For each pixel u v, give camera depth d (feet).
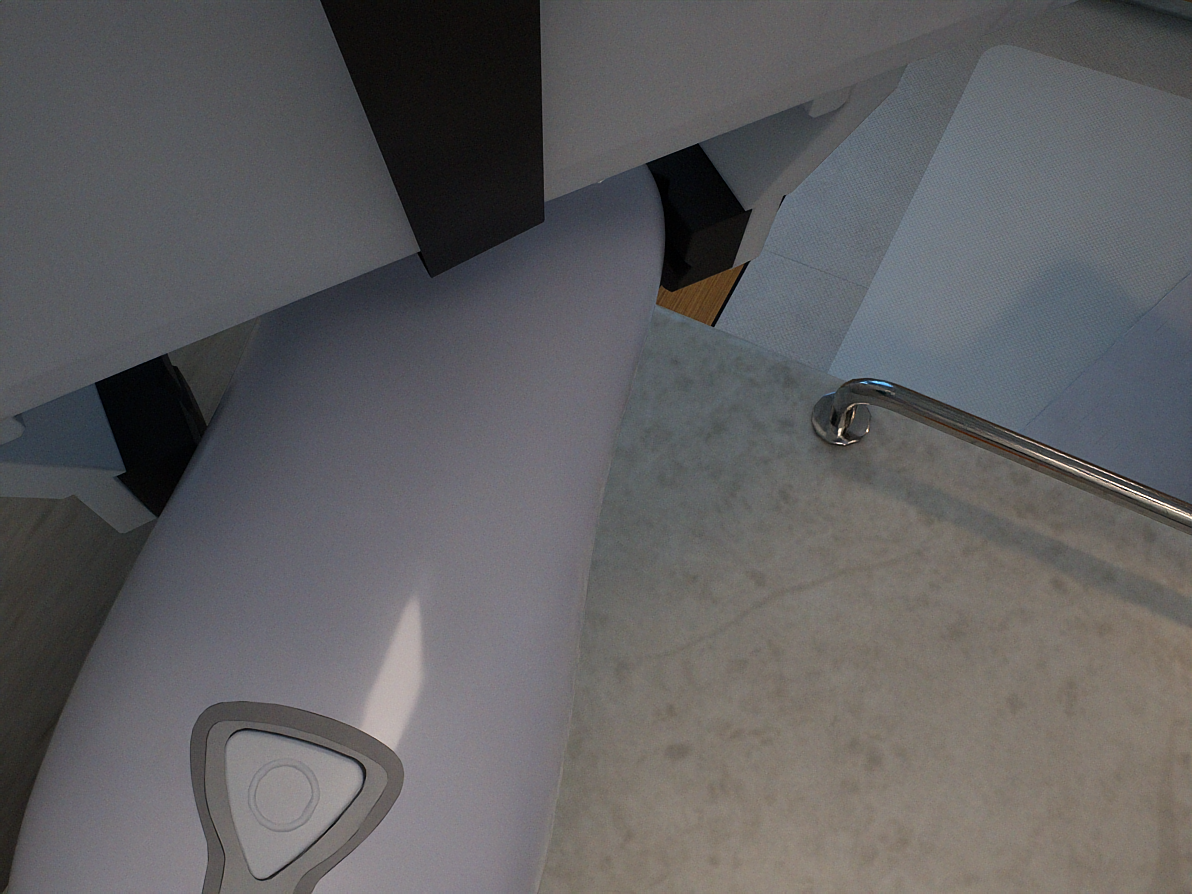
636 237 0.388
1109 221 4.042
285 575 0.301
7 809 1.107
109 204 0.208
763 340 4.028
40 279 0.216
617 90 0.260
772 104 0.306
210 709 0.288
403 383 0.329
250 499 0.311
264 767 0.284
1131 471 3.569
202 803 0.282
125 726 0.289
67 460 0.335
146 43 0.180
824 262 4.139
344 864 0.283
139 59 0.182
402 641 0.301
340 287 0.344
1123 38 4.420
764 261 4.177
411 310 0.341
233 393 0.338
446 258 0.286
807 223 4.226
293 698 0.291
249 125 0.209
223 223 0.230
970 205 4.155
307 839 0.281
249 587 0.300
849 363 3.932
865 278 4.084
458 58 0.187
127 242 0.220
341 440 0.319
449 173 0.233
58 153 0.191
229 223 0.231
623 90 0.261
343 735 0.291
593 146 0.276
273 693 0.291
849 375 3.911
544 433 0.338
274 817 0.281
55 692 1.105
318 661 0.295
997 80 4.401
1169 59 4.342
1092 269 3.963
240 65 0.195
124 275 0.229
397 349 0.334
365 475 0.315
